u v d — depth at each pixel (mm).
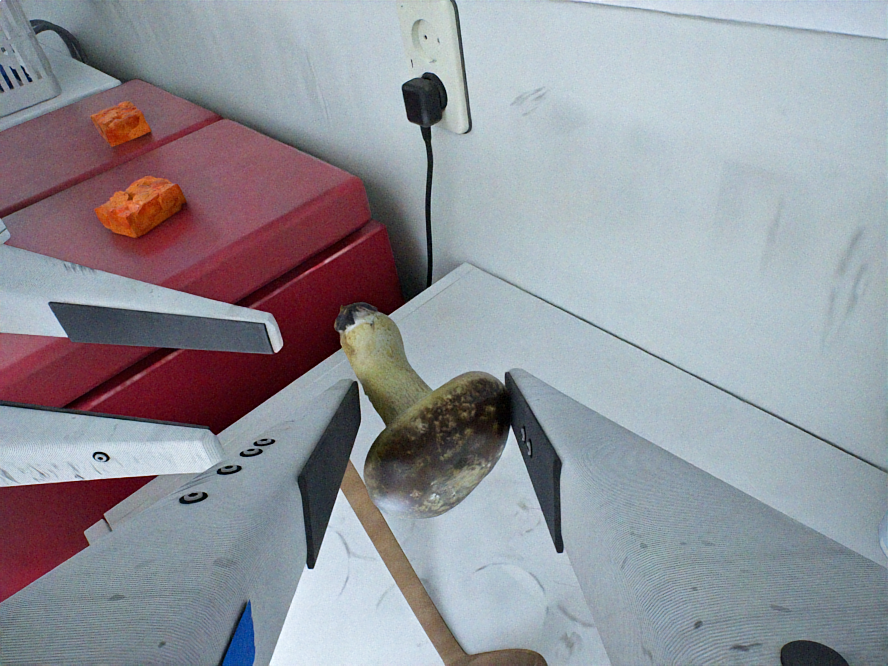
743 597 54
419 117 590
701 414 526
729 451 496
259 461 97
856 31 325
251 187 696
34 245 669
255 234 622
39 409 146
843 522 440
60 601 59
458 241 732
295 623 443
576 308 637
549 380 580
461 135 620
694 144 436
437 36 564
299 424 117
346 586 459
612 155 495
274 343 172
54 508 590
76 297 175
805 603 52
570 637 410
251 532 74
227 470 92
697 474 82
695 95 415
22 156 871
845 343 434
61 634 54
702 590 55
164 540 71
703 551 62
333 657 422
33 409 147
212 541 70
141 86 1028
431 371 610
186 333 174
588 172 523
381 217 841
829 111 360
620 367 579
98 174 801
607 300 595
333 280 710
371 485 132
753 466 483
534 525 473
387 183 779
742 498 74
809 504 454
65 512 599
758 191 420
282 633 439
